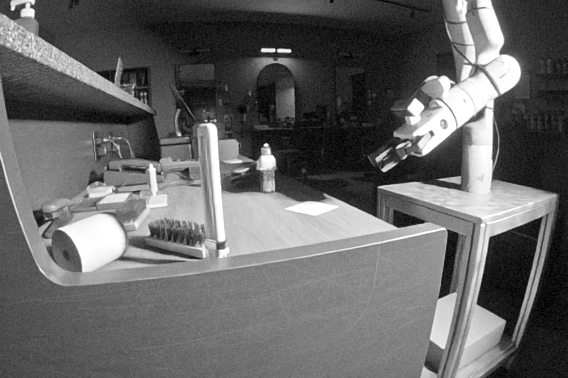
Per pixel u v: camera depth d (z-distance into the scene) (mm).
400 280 365
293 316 325
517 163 3685
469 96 538
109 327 264
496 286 1465
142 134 1731
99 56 4616
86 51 4514
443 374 733
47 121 616
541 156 1690
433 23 5165
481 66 536
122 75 4645
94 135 1011
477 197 788
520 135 3578
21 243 223
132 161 914
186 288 282
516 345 891
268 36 5497
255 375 327
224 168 1075
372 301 357
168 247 405
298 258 313
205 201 343
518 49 3656
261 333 317
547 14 3008
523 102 3776
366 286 349
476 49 572
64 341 250
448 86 522
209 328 297
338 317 345
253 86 5606
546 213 754
